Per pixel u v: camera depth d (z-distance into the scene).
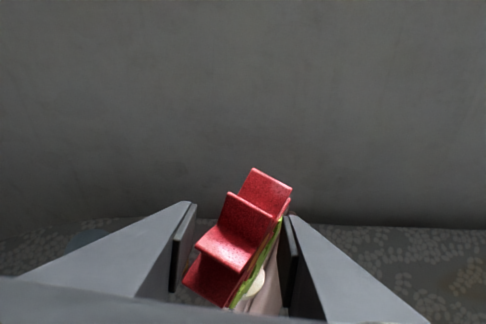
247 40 0.405
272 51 0.412
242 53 0.416
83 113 0.486
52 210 0.632
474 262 0.509
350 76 0.426
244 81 0.440
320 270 0.088
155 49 0.418
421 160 0.505
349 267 0.092
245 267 0.111
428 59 0.405
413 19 0.377
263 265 0.371
